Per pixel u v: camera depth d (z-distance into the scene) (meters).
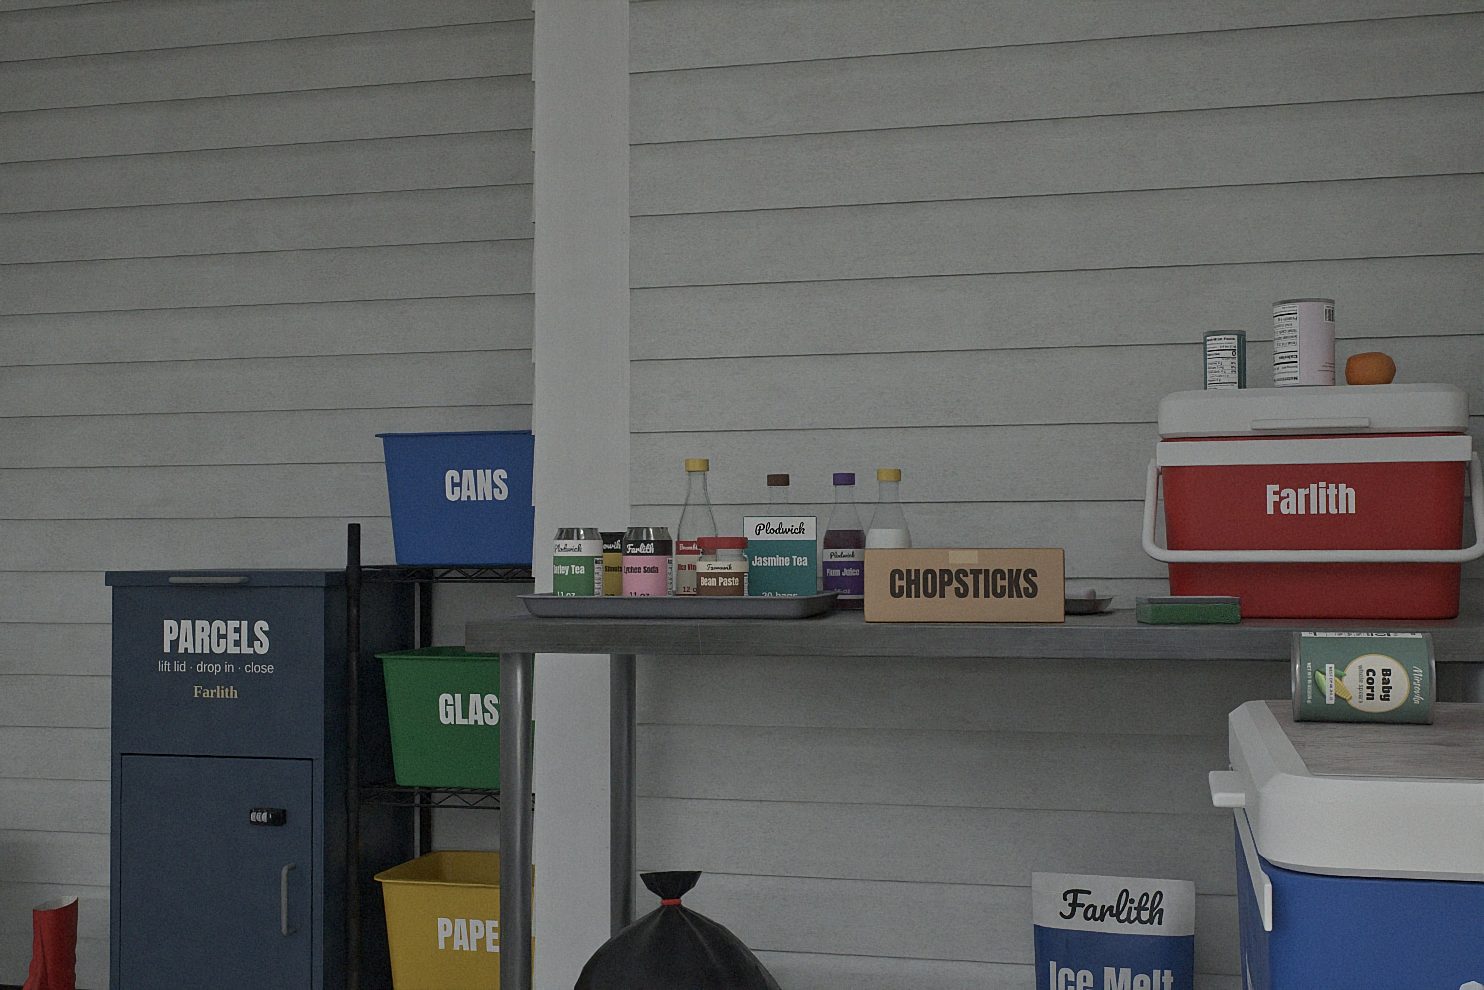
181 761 3.265
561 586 2.269
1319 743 1.303
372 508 3.626
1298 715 1.447
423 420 3.608
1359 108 2.476
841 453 2.641
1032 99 2.584
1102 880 2.347
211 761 3.250
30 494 3.826
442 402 3.594
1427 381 2.441
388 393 3.625
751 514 2.674
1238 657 1.948
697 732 2.685
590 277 2.749
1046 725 2.553
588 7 2.762
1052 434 2.567
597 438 2.739
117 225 3.793
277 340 3.690
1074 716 2.545
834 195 2.651
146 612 3.294
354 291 3.650
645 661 2.708
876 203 2.635
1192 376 2.519
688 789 2.682
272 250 3.697
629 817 2.621
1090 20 2.566
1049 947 2.350
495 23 3.594
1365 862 1.091
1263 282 2.500
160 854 3.271
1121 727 2.527
